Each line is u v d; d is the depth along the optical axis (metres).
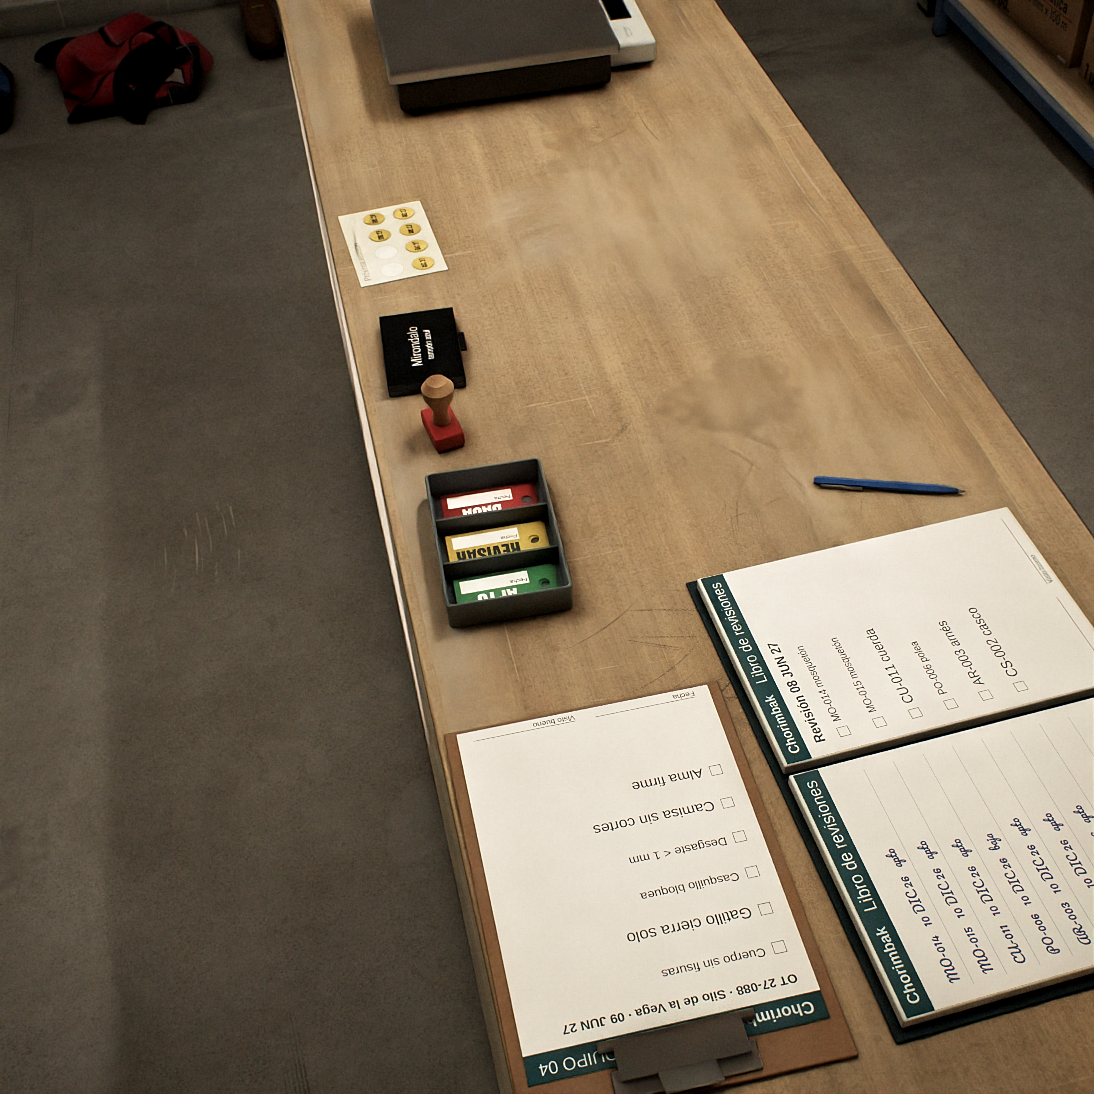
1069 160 3.341
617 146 1.774
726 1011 0.976
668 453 1.378
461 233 1.658
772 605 1.217
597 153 1.765
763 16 3.919
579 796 1.103
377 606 2.471
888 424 1.391
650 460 1.372
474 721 1.165
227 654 2.412
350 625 2.444
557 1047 0.964
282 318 3.064
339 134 1.828
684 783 1.107
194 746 2.281
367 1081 1.884
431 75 1.801
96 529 2.639
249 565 2.555
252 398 2.882
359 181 1.747
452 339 1.494
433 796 2.192
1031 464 1.342
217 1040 1.934
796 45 3.795
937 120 3.495
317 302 3.099
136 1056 1.924
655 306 1.542
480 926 1.036
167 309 3.108
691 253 1.607
